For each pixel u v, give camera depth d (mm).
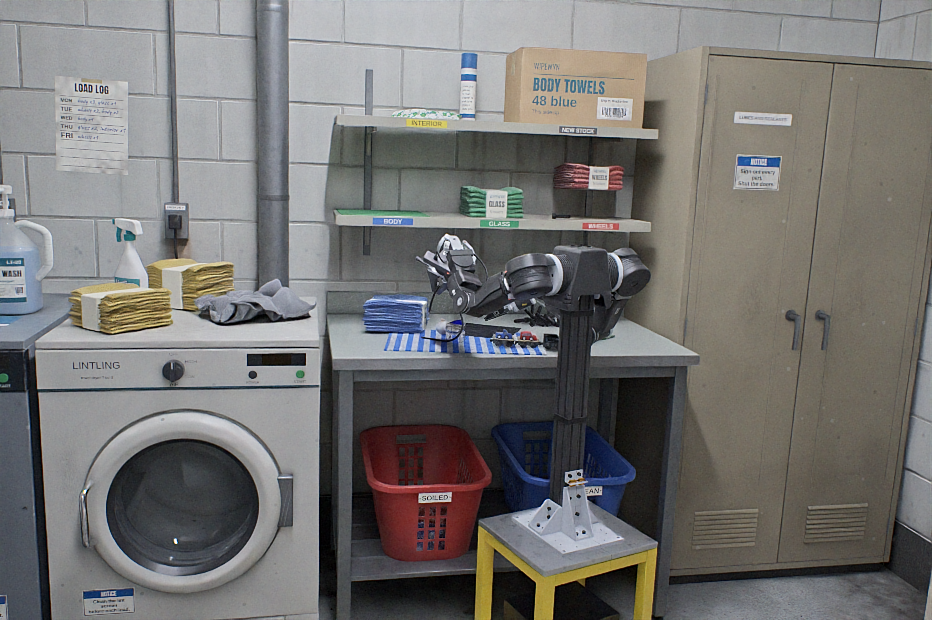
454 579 2829
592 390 3128
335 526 2759
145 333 2079
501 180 2909
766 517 2836
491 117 2861
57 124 2601
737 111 2540
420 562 2499
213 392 2062
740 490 2795
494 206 2657
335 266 2854
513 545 2069
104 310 2044
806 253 2676
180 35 2624
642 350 2459
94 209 2670
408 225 2572
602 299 2091
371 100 2761
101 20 2571
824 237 2678
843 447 2843
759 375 2727
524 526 2162
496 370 2349
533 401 3090
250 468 2072
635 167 2981
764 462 2793
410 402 2998
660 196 2770
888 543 2955
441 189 2874
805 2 3002
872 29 3073
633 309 2996
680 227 2622
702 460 2745
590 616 2159
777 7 2985
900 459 2897
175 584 2087
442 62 2794
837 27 3045
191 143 2689
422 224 2580
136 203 2691
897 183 2692
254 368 2067
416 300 2666
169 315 2178
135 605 2126
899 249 2739
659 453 2774
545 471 3154
